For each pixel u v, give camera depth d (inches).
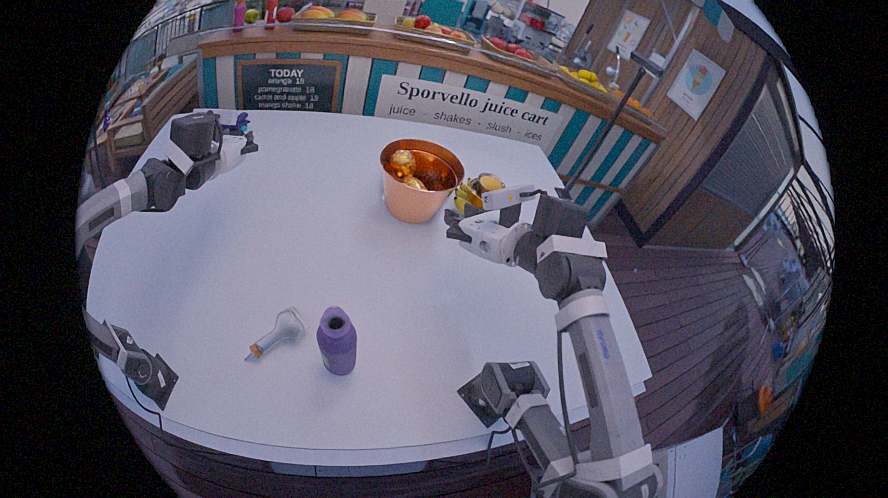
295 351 19.07
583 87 49.52
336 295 23.16
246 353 17.38
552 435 12.26
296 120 36.30
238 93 36.67
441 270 28.12
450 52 41.88
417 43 40.96
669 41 81.49
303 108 42.98
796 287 113.22
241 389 15.56
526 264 16.67
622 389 9.61
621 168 69.67
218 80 33.56
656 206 99.36
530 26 110.50
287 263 23.32
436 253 29.22
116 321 11.80
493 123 53.96
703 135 76.36
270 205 26.36
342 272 24.68
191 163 11.36
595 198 77.36
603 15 113.94
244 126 31.25
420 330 23.63
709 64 66.34
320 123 37.28
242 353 17.24
